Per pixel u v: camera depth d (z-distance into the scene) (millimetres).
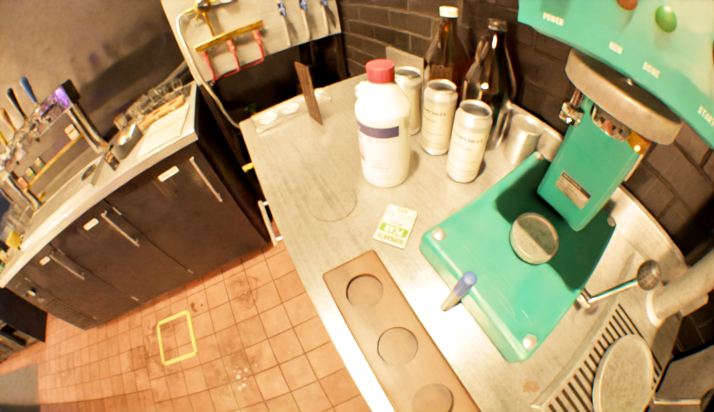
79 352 965
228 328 1157
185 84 1198
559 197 297
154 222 909
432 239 338
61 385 710
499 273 283
